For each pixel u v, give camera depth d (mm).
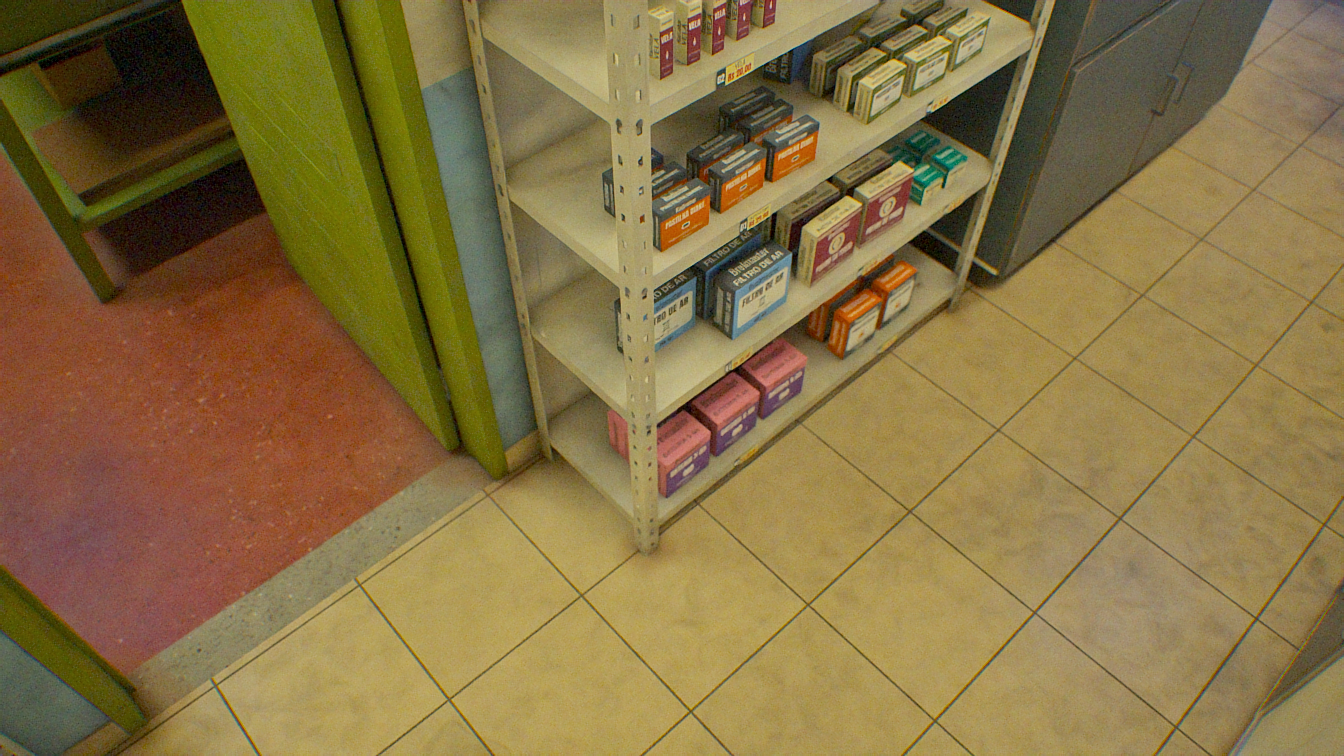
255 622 1943
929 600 1979
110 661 1886
